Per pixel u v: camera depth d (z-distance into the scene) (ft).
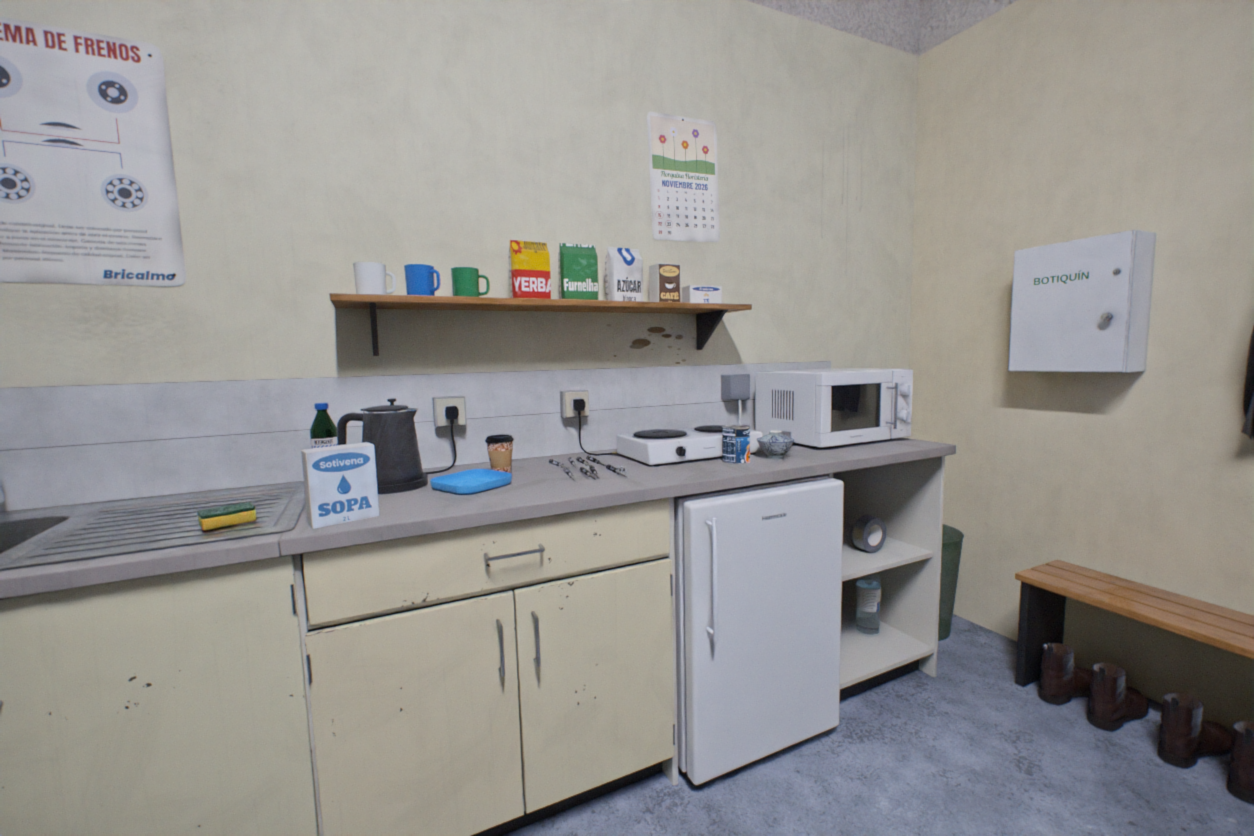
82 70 4.282
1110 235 5.875
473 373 5.761
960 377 7.988
